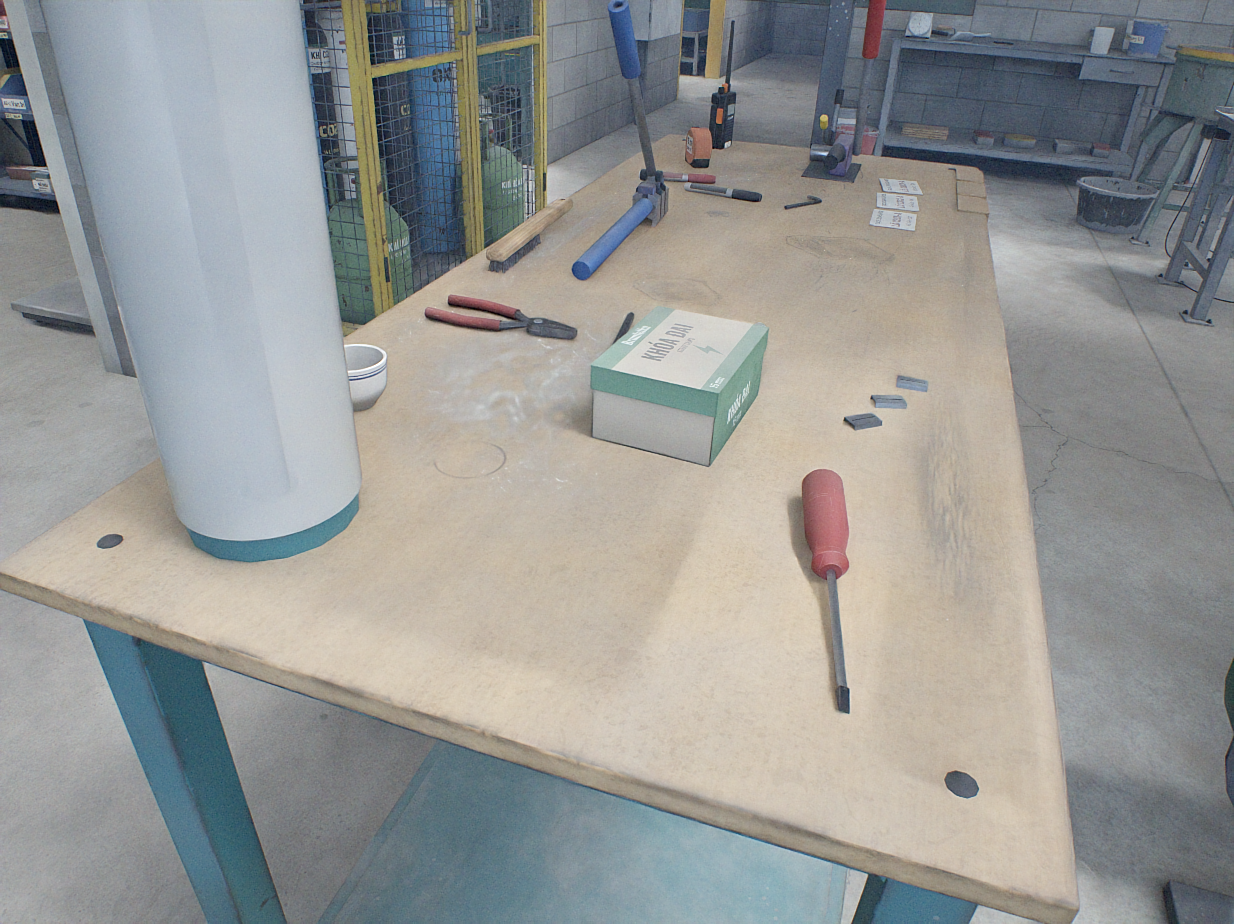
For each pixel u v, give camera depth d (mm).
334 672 491
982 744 459
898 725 470
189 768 677
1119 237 4409
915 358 899
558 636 523
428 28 3294
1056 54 5002
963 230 1334
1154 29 4837
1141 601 1862
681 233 1261
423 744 1477
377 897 1045
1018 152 5350
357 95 2383
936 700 486
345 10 2271
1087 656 1709
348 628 523
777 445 732
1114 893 1263
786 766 444
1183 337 3227
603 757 446
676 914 1039
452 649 510
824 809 422
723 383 674
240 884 774
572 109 5533
